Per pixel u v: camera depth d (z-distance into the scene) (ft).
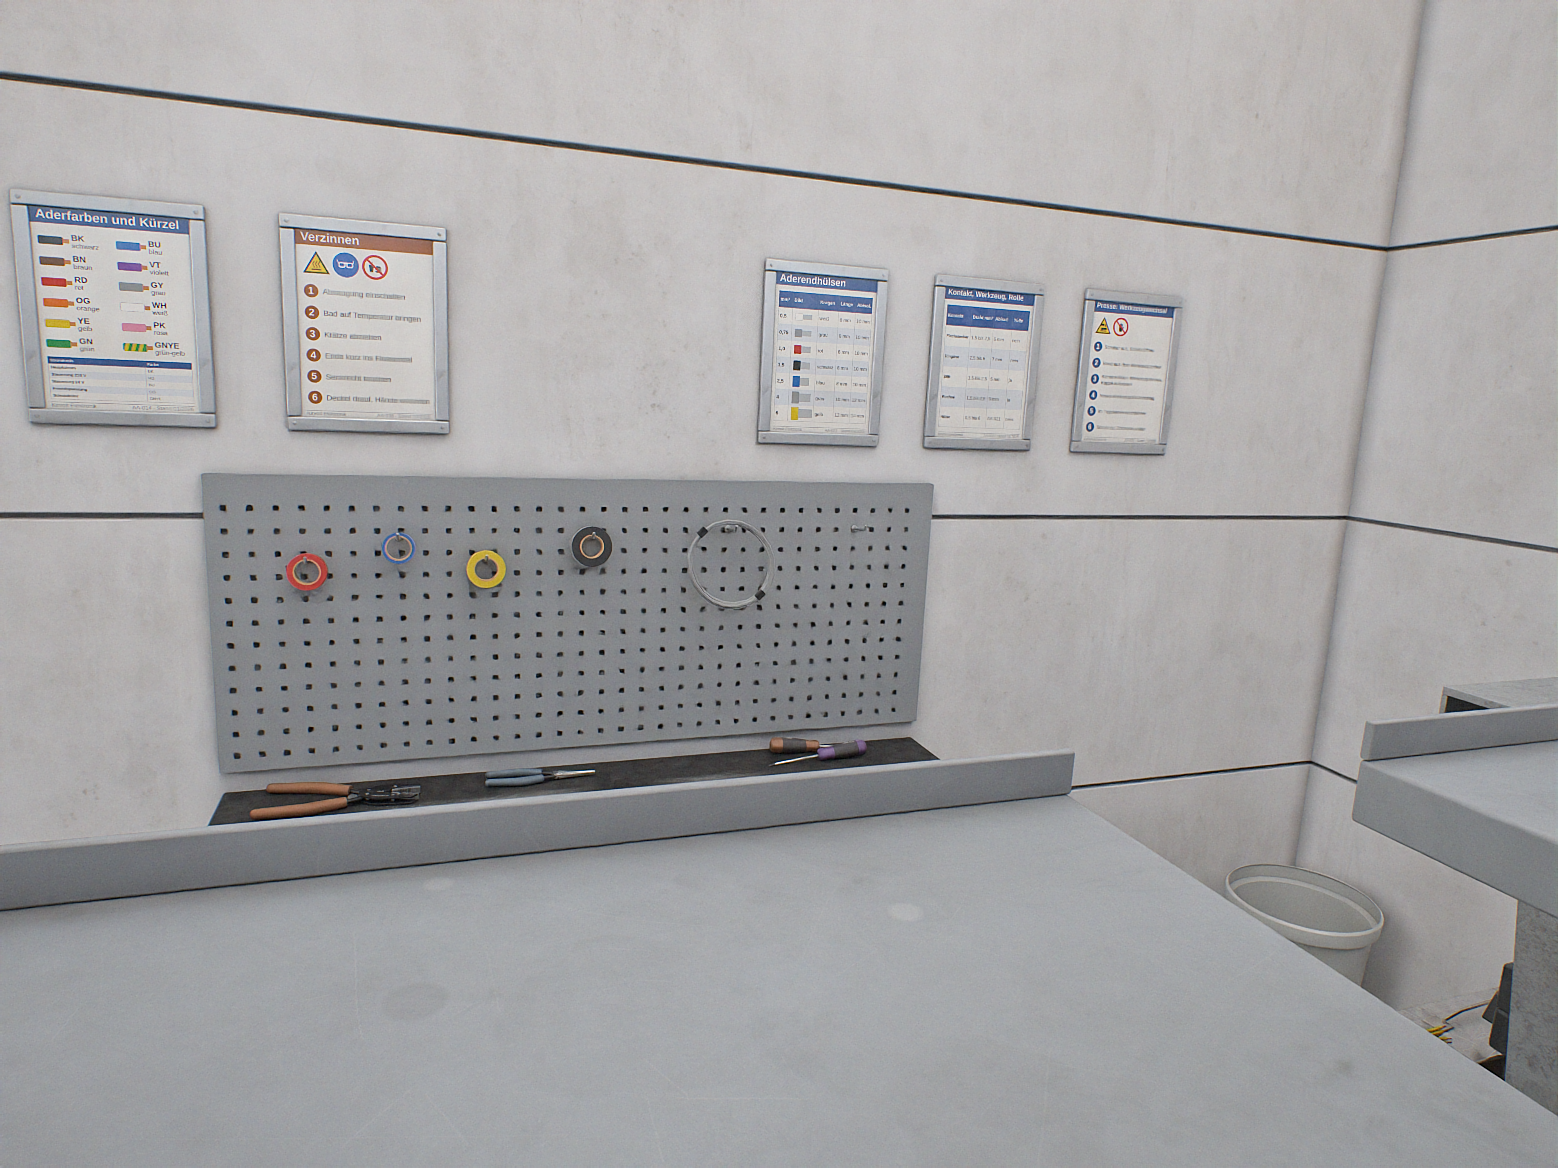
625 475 5.882
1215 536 7.461
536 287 5.518
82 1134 0.526
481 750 5.851
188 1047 0.598
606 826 0.881
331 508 5.332
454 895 0.788
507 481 5.612
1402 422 7.416
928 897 0.820
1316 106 7.035
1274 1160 0.548
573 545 5.683
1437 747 1.231
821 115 5.868
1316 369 7.484
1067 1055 0.629
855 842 0.915
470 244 5.364
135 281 4.869
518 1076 0.587
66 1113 0.540
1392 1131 0.574
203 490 5.112
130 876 0.758
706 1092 0.581
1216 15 6.628
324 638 5.443
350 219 5.125
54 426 4.888
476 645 5.726
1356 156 7.236
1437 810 1.111
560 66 5.346
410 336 5.331
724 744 6.428
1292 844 8.364
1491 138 6.753
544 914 0.766
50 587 5.010
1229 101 6.787
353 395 5.292
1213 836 8.039
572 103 5.401
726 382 5.981
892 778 0.972
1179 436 7.176
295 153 5.012
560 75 5.354
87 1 4.616
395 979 0.675
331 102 5.022
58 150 4.686
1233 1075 0.617
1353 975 7.169
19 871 0.732
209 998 0.645
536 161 5.396
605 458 5.824
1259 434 7.419
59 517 5.022
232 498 5.163
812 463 6.265
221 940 0.711
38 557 4.969
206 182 4.908
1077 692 7.303
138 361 4.937
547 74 5.332
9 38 4.546
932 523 6.633
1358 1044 0.653
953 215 6.268
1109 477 7.039
